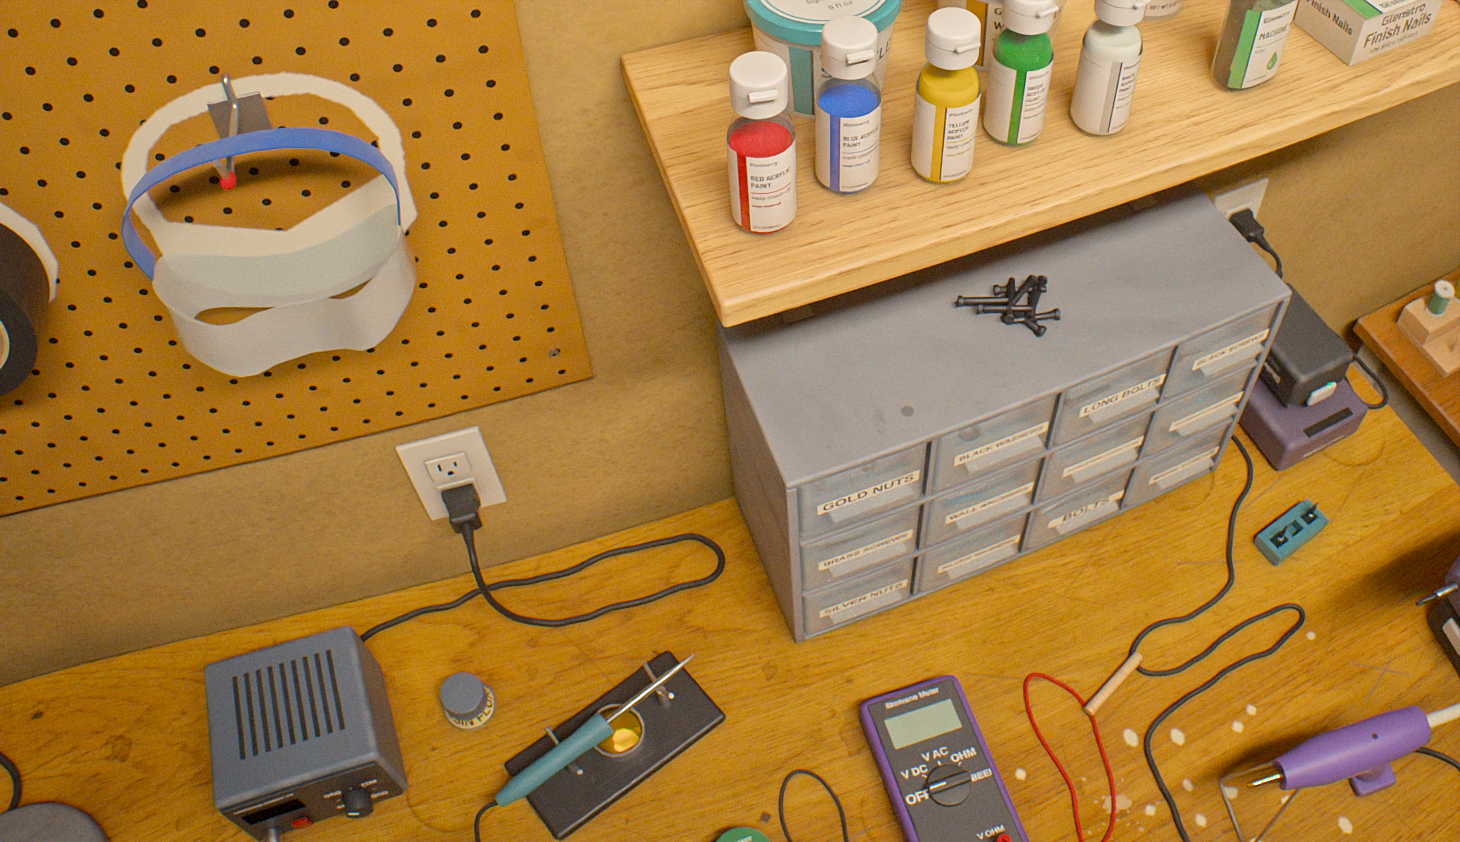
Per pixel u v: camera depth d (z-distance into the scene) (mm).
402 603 872
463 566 932
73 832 663
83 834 663
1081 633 882
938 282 872
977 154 629
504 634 859
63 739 728
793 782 769
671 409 917
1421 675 828
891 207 592
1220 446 993
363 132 624
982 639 878
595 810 730
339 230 653
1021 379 795
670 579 916
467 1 608
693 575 921
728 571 926
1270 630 876
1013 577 928
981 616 896
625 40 695
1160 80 688
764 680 842
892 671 853
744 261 557
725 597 905
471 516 832
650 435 926
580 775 752
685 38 713
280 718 695
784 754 789
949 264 888
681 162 616
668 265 820
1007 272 882
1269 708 815
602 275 798
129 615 799
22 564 720
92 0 511
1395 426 1054
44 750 720
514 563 917
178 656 798
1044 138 641
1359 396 1088
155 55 542
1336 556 934
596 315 818
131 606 794
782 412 766
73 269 585
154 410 666
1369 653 850
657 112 651
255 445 720
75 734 732
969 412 771
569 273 752
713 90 669
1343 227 1241
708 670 847
